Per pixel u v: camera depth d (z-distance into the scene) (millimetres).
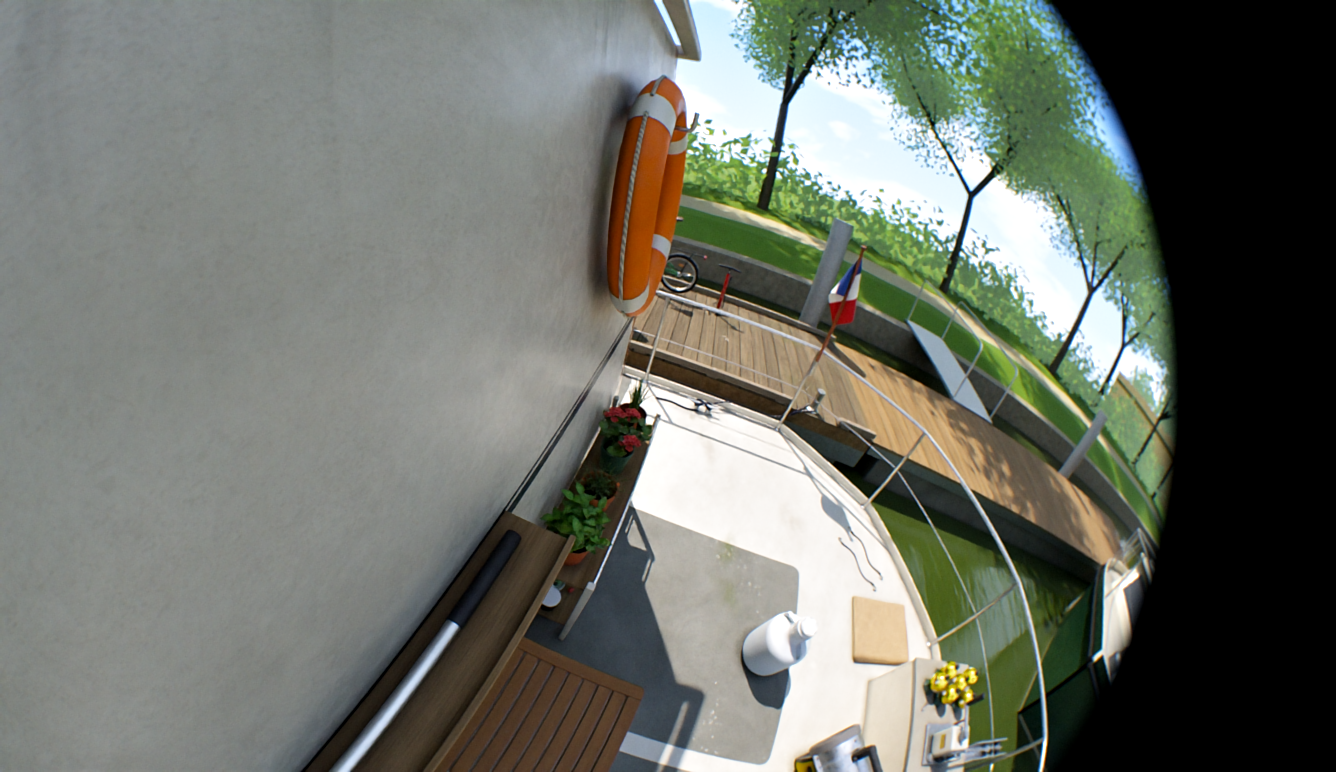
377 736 364
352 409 268
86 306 86
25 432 65
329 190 182
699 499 1979
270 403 198
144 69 63
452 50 204
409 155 223
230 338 161
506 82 273
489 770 709
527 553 650
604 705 879
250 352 176
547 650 1021
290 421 217
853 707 873
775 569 1580
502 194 344
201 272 134
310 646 288
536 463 823
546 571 622
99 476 104
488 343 431
